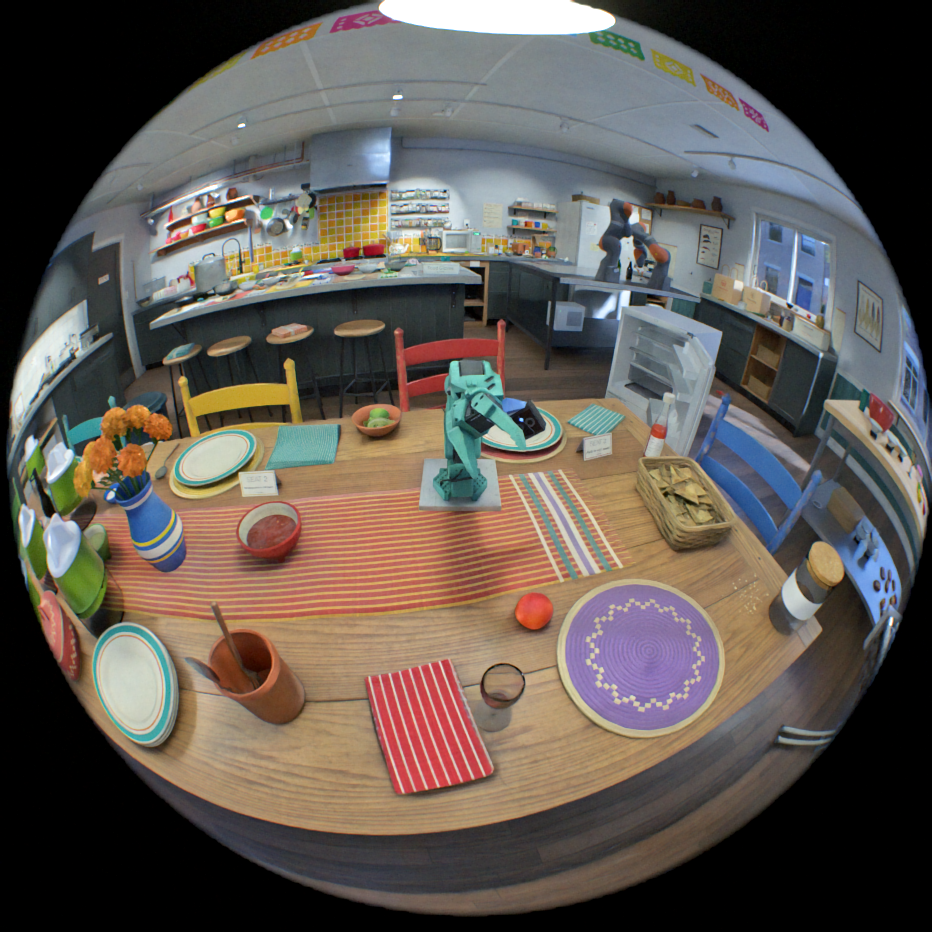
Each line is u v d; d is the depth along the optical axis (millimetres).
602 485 819
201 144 1704
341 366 2300
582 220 3935
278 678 338
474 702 423
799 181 1391
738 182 2696
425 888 388
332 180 3193
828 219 1599
